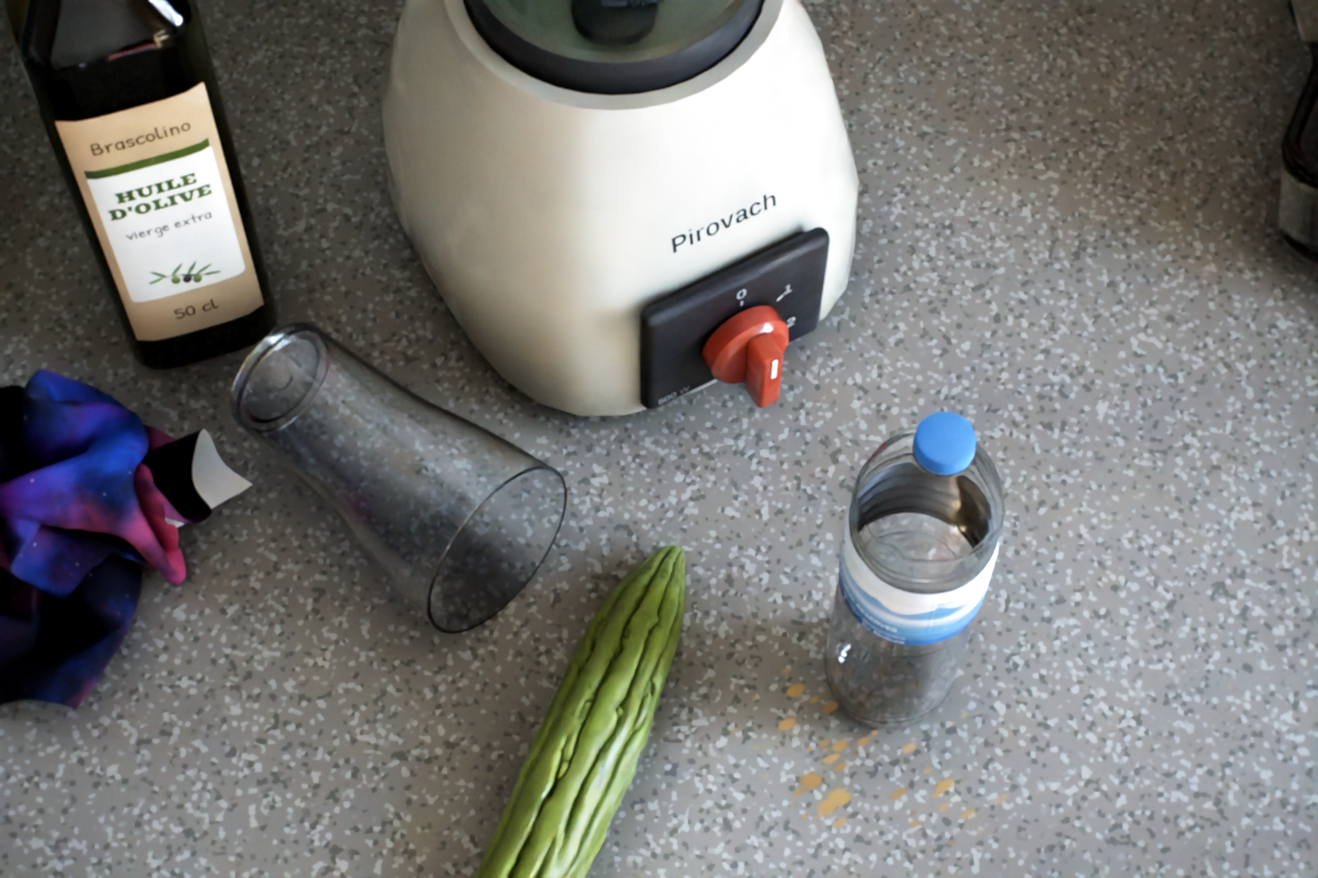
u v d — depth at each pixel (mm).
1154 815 751
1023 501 813
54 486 754
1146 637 785
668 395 805
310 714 768
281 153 893
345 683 774
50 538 764
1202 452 824
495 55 727
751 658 780
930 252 870
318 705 770
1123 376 841
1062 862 742
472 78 740
